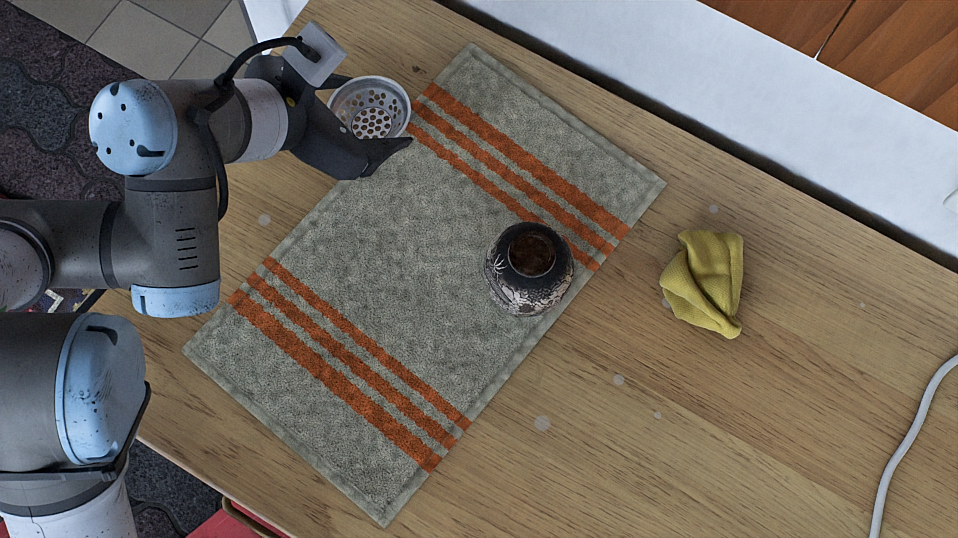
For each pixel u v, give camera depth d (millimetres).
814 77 760
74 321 460
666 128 891
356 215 856
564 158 876
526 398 807
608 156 877
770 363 819
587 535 772
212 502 1636
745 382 813
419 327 823
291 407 800
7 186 1822
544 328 823
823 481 787
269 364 811
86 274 650
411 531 772
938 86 659
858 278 845
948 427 802
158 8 1951
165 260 644
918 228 858
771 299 838
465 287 835
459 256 844
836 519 777
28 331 452
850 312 834
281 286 834
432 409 800
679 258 822
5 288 586
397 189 864
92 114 624
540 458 791
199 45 1923
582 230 853
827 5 651
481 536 771
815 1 654
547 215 857
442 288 834
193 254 651
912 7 611
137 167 615
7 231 617
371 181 866
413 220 855
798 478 788
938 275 846
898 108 737
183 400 804
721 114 874
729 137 899
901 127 754
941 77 650
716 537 772
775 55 762
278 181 870
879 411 806
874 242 856
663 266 847
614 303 835
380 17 927
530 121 887
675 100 895
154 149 610
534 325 824
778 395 810
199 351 814
